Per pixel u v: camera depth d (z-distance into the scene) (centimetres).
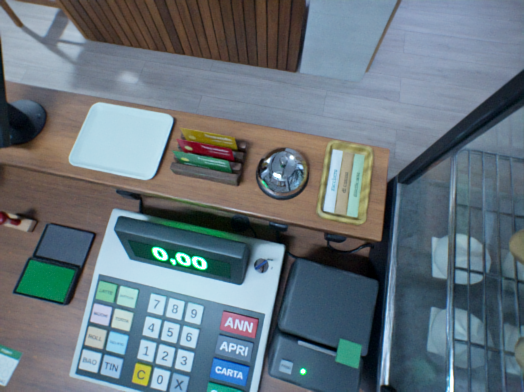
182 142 42.7
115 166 47.4
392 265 44.6
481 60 180.4
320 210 42.8
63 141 49.6
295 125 169.8
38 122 50.1
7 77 185.0
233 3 142.7
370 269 53.3
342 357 40.8
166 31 169.8
